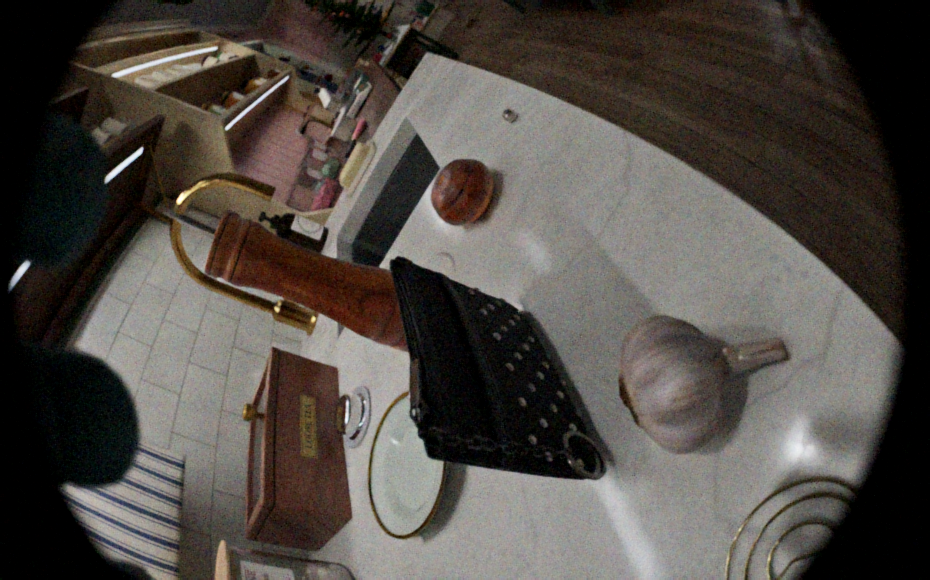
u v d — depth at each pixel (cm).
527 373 20.2
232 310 74.3
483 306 23.8
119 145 52.3
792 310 12.6
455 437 14.3
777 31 91.5
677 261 18.7
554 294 25.6
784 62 89.4
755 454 11.9
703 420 11.8
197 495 41.3
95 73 59.8
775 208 89.5
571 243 25.9
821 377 10.5
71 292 47.9
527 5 289.1
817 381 10.6
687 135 124.9
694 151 120.7
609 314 21.4
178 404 50.4
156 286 64.2
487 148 40.4
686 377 11.9
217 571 26.0
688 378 11.9
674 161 20.5
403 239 50.5
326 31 568.0
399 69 511.4
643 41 157.3
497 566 20.4
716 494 12.6
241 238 26.4
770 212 90.8
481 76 49.4
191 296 69.2
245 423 56.8
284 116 194.3
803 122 82.8
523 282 28.6
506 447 14.6
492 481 23.9
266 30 533.8
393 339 33.1
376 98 120.8
